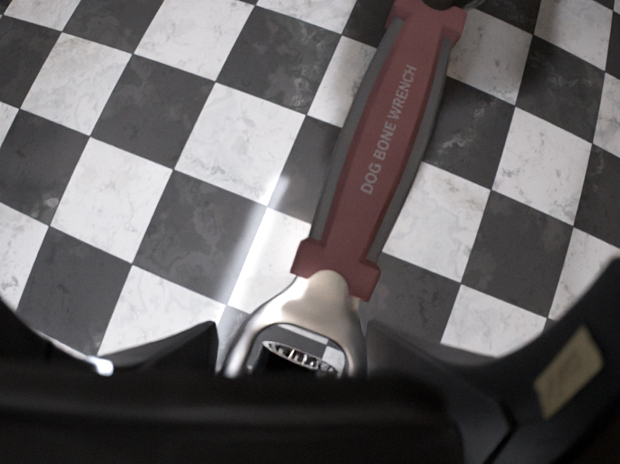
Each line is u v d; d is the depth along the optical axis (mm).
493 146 262
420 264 251
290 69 265
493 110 266
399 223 253
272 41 267
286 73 264
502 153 262
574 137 265
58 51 263
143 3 269
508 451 54
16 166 251
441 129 262
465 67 269
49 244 245
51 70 261
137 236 248
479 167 260
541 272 252
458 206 256
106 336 239
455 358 81
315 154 258
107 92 259
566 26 278
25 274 242
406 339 105
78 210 249
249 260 248
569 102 269
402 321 246
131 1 269
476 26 274
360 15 272
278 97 262
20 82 259
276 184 254
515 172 260
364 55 268
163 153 255
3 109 256
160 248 247
